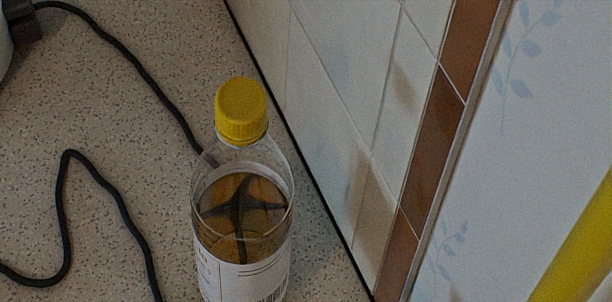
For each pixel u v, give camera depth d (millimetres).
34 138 791
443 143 503
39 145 787
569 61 376
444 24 456
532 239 457
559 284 336
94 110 813
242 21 861
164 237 747
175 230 751
